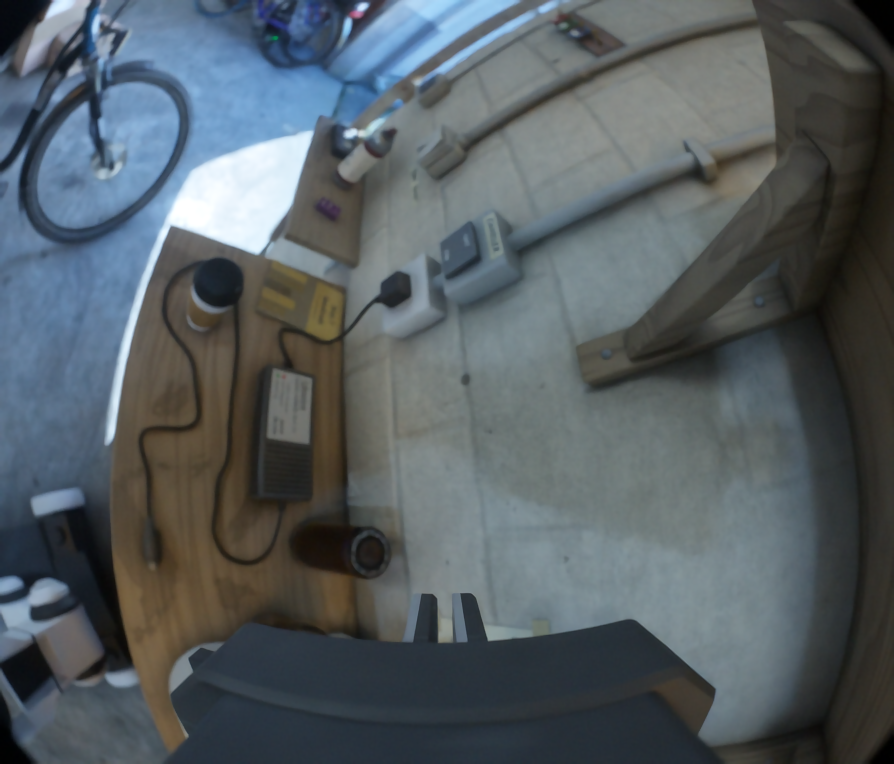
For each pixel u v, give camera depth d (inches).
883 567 2.66
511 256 13.74
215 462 14.52
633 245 11.23
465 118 19.35
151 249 38.70
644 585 9.05
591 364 10.94
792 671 4.45
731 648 6.40
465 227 14.17
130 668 17.76
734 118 8.11
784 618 5.52
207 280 12.47
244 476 15.53
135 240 36.35
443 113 21.29
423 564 15.19
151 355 12.95
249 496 15.42
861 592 3.48
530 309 13.87
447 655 2.25
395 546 16.58
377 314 20.90
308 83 75.13
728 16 6.11
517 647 2.32
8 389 17.74
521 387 13.57
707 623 7.27
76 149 24.04
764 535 6.89
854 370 4.73
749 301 7.64
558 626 10.54
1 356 16.84
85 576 18.57
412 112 24.59
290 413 16.79
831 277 4.70
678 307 7.37
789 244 4.30
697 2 7.68
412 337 18.33
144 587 9.67
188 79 42.65
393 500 17.20
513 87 16.90
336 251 22.34
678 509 8.96
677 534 8.79
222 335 16.36
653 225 10.74
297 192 20.65
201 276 12.20
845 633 3.54
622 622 2.45
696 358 9.36
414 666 2.09
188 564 11.81
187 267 15.01
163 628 9.52
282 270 20.09
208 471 14.11
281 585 15.05
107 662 15.49
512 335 14.24
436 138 17.36
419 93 21.99
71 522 19.25
